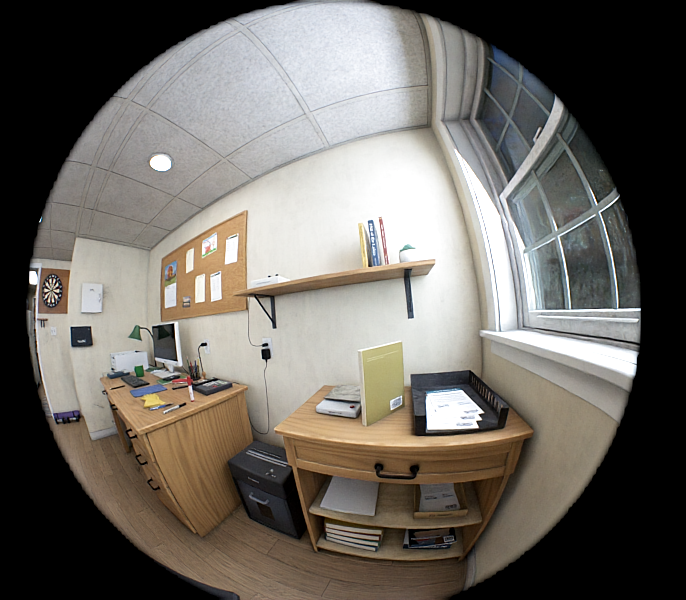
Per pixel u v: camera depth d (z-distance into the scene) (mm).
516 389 430
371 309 910
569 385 200
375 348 543
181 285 1459
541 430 271
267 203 1136
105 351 1243
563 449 168
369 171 910
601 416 88
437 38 174
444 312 796
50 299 768
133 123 373
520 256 477
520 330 498
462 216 758
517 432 306
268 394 1118
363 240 737
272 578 322
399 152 850
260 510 668
